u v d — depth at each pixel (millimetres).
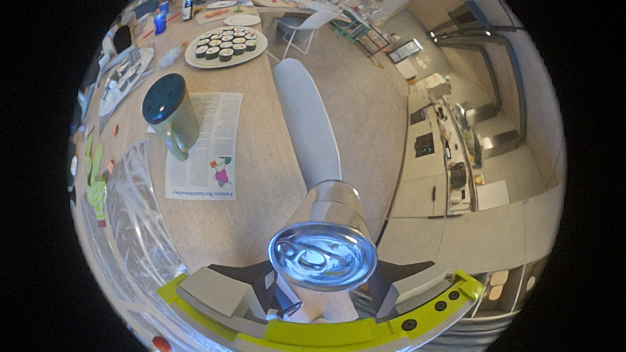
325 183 166
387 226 1500
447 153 1368
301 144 373
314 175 349
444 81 2440
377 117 2024
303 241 80
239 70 265
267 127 289
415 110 2720
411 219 1289
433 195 1205
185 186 173
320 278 83
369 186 1584
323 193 128
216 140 224
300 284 85
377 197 1639
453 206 1241
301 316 214
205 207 191
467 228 593
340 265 80
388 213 1711
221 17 203
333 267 81
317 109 319
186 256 134
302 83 327
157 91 58
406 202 1523
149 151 121
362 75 2165
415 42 2952
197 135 193
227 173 229
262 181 264
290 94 363
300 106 351
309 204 107
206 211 191
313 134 340
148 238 79
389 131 2160
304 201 126
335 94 1588
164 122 83
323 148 326
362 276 77
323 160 329
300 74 321
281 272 86
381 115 2126
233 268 61
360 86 1987
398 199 1670
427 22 1568
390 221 1521
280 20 787
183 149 157
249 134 265
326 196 118
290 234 80
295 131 381
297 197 297
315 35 1778
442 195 1110
